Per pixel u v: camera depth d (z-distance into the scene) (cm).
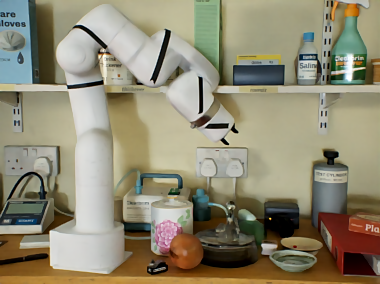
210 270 112.6
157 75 111.0
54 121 156.3
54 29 152.8
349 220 125.3
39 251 125.4
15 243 131.7
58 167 157.1
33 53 138.9
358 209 155.7
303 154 154.3
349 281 107.9
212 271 112.0
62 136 156.8
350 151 153.6
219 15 131.4
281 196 156.2
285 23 149.8
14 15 135.6
